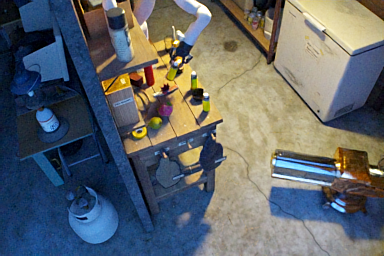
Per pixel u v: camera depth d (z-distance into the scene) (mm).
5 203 2486
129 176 1667
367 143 2664
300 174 2172
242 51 3465
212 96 3082
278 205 2376
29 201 2490
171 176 1979
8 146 2839
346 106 2717
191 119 1814
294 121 2850
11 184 2593
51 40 2352
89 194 2130
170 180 2014
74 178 2605
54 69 1898
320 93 2671
